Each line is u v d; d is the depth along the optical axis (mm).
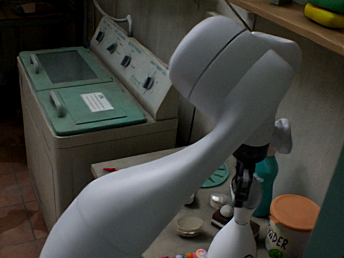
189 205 1201
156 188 392
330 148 1023
